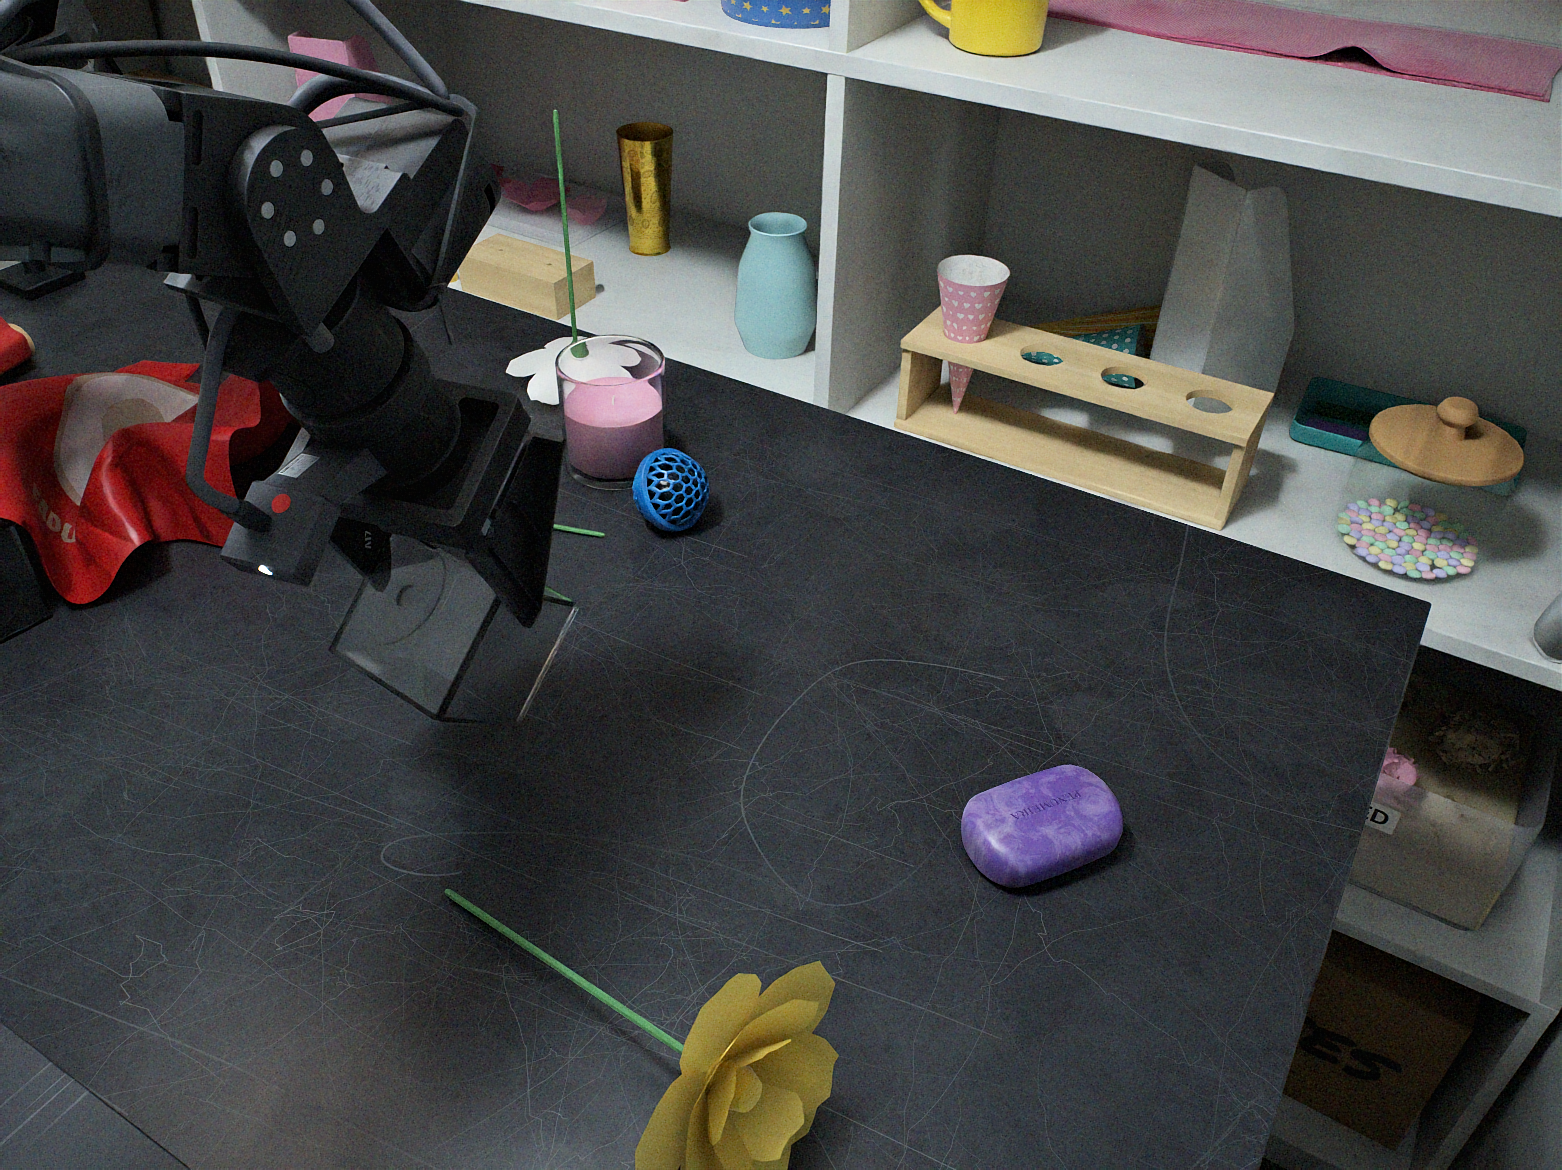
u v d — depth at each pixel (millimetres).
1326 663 805
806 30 1050
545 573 636
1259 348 1206
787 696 772
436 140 503
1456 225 1175
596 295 1439
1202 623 834
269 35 1442
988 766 728
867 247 1155
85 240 379
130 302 1175
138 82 401
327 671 782
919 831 689
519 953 623
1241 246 1114
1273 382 1246
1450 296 1210
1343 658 809
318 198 441
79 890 648
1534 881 1239
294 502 510
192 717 748
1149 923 644
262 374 473
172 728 741
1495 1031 1245
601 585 854
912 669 793
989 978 617
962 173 1295
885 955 626
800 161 1507
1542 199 802
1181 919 646
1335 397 1277
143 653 792
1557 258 1146
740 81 1492
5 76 358
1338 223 1228
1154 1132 556
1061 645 814
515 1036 587
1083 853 654
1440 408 1000
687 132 1570
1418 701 1342
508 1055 580
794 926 639
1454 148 850
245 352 477
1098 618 836
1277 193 1097
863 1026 595
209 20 1373
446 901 647
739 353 1335
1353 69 989
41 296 1182
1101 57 1004
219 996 601
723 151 1557
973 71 968
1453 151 845
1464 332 1220
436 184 509
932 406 1240
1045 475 1159
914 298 1296
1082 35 1053
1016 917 645
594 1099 563
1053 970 621
